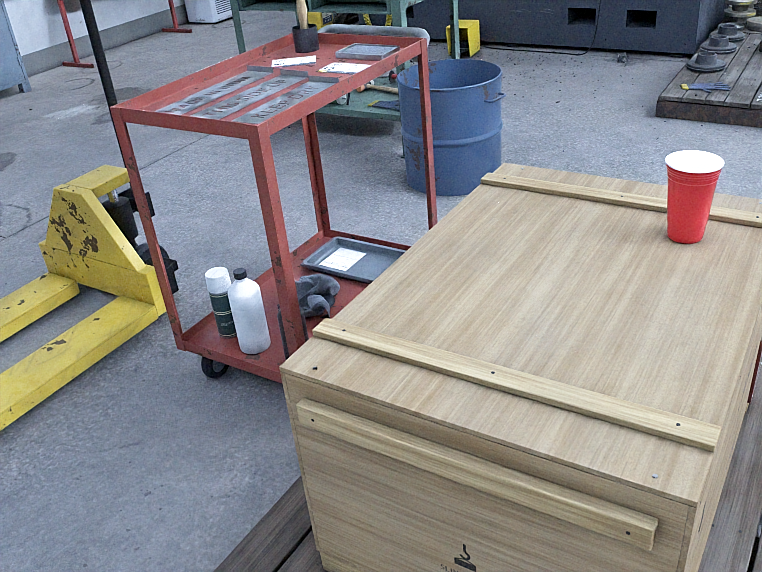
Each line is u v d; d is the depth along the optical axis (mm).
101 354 2237
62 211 2403
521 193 1615
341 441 1172
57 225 2462
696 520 911
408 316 1248
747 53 4087
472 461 1014
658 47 4501
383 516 1213
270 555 1457
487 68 3131
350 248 2489
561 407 1020
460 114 2901
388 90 3688
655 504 897
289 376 1159
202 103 1789
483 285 1310
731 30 4302
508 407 1034
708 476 928
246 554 1464
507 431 993
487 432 995
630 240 1400
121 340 2293
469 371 1090
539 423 1001
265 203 1617
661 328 1157
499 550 1099
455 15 3547
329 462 1218
